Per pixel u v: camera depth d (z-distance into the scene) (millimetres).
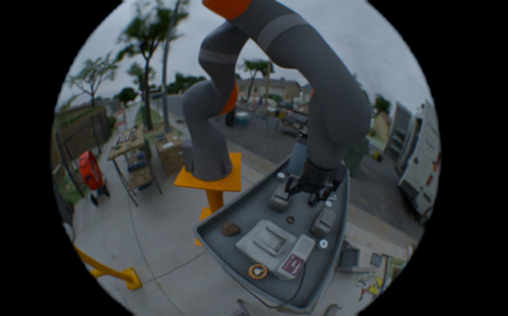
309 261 231
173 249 727
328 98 127
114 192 997
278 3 78
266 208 438
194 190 1453
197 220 1085
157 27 1277
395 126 1334
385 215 828
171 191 1363
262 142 2955
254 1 78
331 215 323
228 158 605
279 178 574
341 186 544
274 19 103
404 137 1090
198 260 702
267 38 141
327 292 312
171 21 1246
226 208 382
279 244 249
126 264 321
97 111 1879
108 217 628
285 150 2687
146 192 1233
